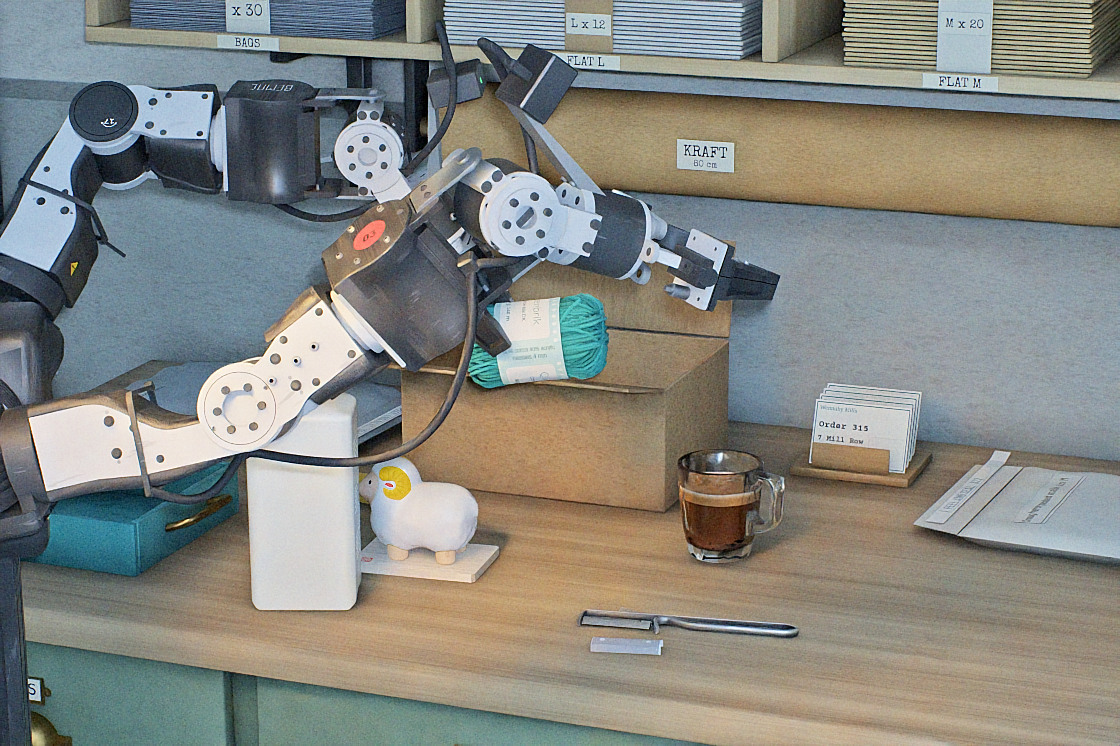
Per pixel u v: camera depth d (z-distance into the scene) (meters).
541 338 2.163
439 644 2.209
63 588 2.344
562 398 2.547
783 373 2.822
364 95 2.119
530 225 1.708
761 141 2.595
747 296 1.764
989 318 2.722
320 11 2.615
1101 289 2.671
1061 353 2.703
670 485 2.547
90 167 2.133
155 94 2.126
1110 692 2.100
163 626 2.254
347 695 2.218
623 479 2.545
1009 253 2.696
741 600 2.307
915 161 2.540
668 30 2.479
